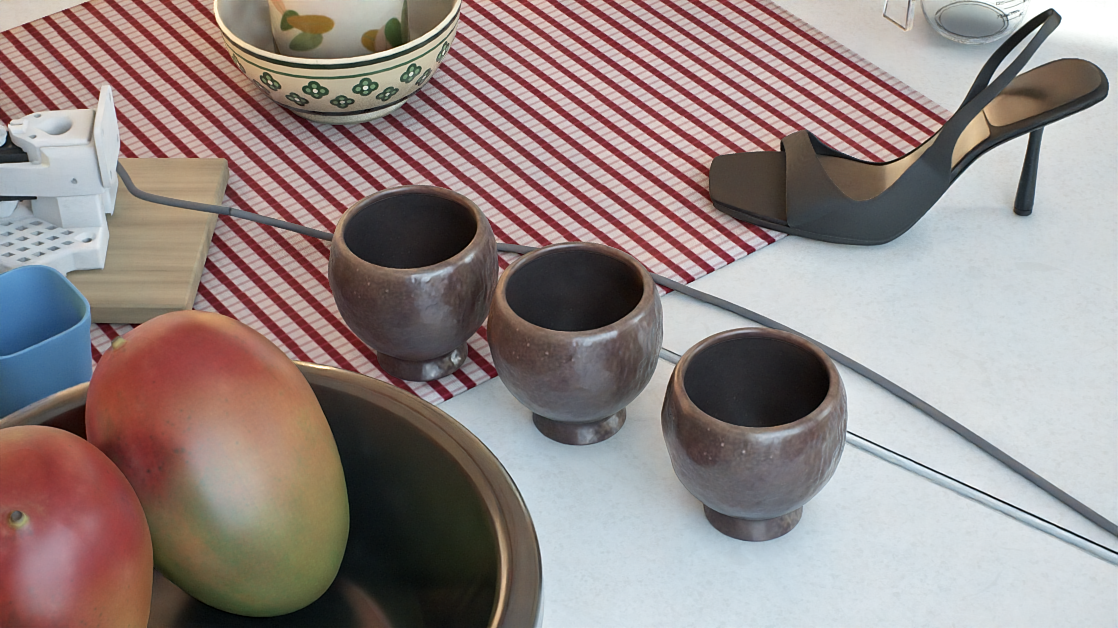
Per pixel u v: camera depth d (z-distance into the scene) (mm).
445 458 973
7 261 1207
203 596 941
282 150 1341
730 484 1017
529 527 933
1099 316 1195
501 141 1342
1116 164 1308
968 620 1021
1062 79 1213
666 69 1401
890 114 1352
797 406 1080
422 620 971
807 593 1038
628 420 1138
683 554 1060
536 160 1325
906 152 1320
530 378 1076
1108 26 1431
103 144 1194
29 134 1205
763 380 1083
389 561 997
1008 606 1028
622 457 1116
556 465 1113
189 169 1300
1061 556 1052
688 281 1226
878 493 1090
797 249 1250
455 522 963
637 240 1257
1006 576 1043
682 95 1376
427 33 1312
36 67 1422
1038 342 1179
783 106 1363
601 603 1036
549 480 1104
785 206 1262
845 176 1283
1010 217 1269
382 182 1311
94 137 1189
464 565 949
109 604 863
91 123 1214
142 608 890
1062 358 1168
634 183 1302
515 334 1071
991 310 1202
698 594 1039
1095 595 1032
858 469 1104
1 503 843
